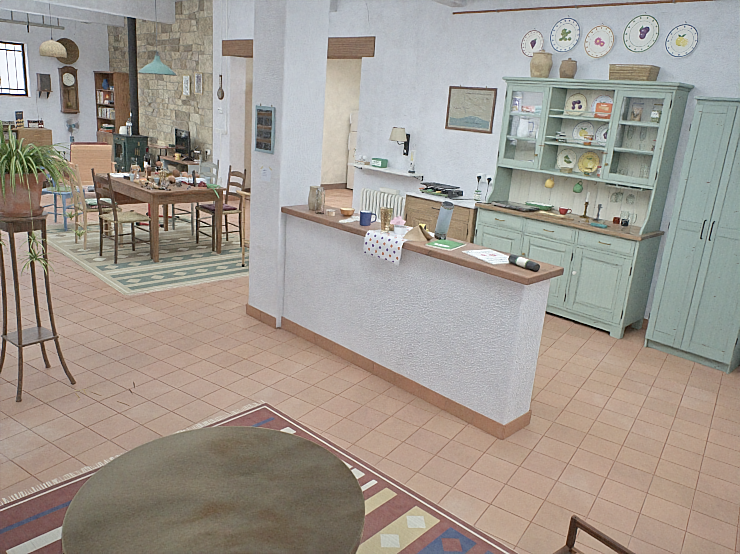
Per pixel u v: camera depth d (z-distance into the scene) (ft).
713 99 14.347
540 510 9.401
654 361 15.552
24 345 11.383
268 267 15.648
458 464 10.447
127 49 39.374
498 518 9.144
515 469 10.424
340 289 14.030
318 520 6.813
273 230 15.251
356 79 39.212
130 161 37.210
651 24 16.552
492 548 8.497
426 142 22.802
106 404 11.513
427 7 21.865
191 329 15.357
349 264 13.680
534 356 11.426
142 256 21.410
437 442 11.073
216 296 17.920
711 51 15.663
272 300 15.737
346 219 13.879
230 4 30.485
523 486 9.968
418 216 21.671
